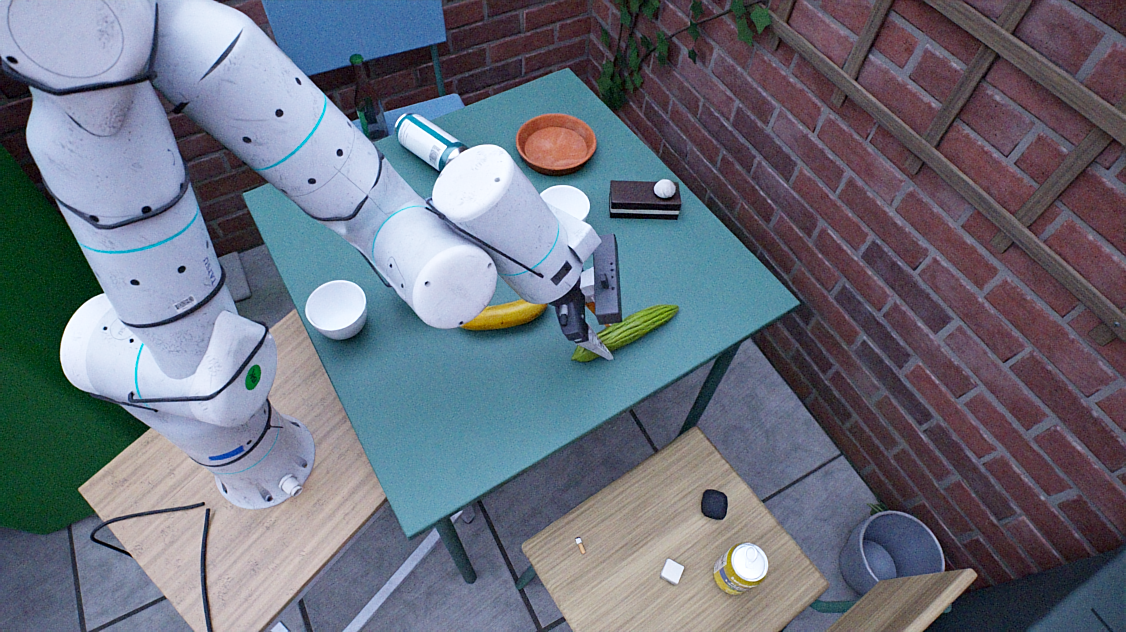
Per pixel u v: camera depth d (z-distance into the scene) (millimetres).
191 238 577
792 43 1224
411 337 977
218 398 657
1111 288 890
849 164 1247
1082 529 1082
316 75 1634
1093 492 1035
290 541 960
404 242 684
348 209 664
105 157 483
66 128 460
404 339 975
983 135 976
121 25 422
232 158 1698
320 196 643
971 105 974
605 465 1613
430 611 1421
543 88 1301
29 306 1044
